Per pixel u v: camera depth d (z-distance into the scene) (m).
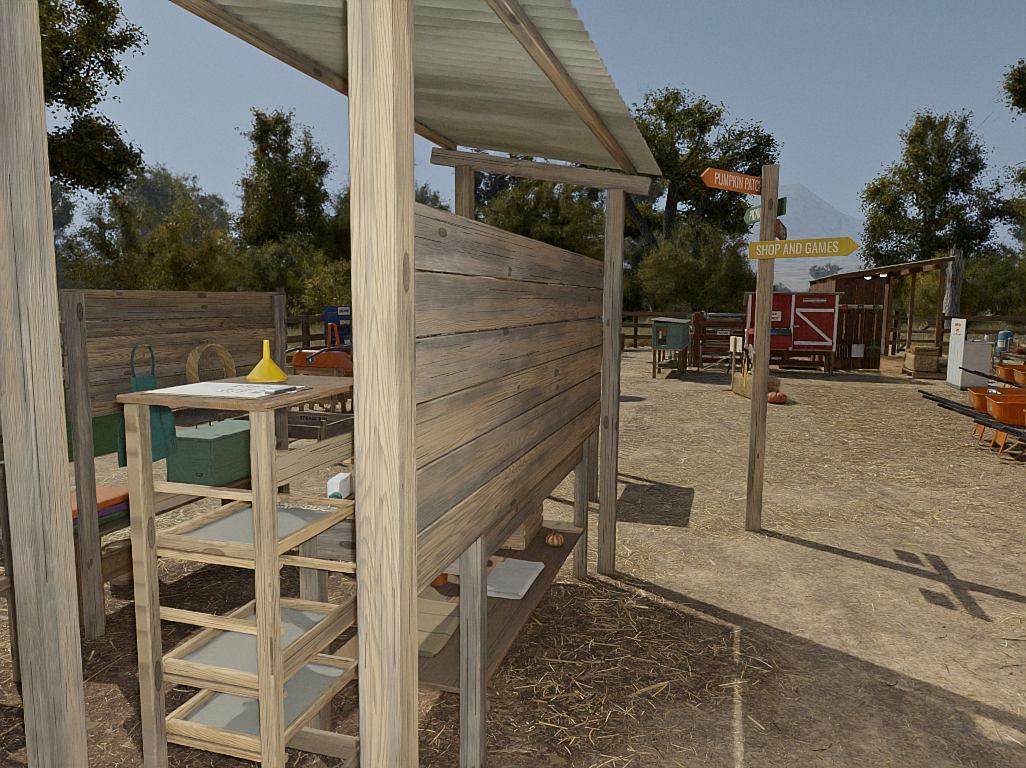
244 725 1.826
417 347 1.608
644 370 16.289
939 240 38.227
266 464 1.577
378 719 1.392
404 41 1.273
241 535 1.818
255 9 2.246
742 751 2.496
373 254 1.285
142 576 1.709
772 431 8.710
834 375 15.547
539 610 3.617
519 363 2.403
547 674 2.998
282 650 1.676
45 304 1.585
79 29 26.789
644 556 4.397
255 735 1.785
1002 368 11.122
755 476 4.853
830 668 3.068
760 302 4.721
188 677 1.764
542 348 2.693
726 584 3.972
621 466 6.790
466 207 4.098
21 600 1.632
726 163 45.347
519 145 3.841
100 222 31.637
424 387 1.655
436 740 2.542
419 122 3.734
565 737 2.567
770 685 2.928
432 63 2.496
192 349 3.819
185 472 4.166
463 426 1.914
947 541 4.726
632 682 2.941
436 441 1.738
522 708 2.745
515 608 2.930
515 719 2.674
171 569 4.118
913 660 3.144
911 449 7.689
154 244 33.312
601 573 4.115
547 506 5.448
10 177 1.504
